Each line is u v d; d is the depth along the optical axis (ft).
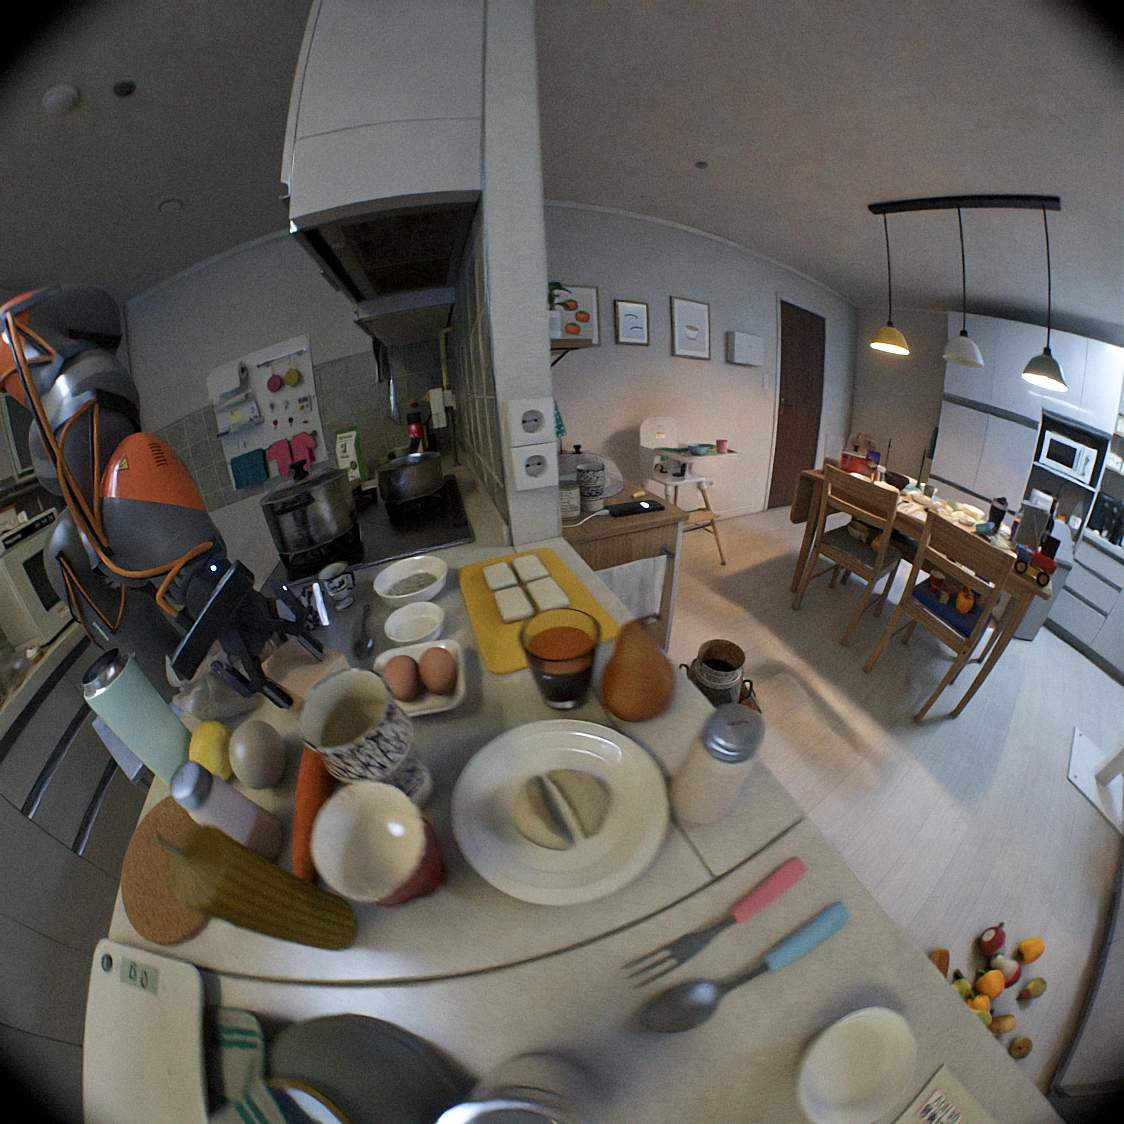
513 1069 0.180
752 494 9.678
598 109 1.886
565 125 2.206
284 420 4.636
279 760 0.758
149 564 0.607
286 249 3.140
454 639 1.454
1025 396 3.216
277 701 0.934
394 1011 0.289
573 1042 0.275
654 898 0.576
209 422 3.901
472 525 2.535
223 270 2.711
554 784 0.855
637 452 7.717
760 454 9.124
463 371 3.100
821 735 3.548
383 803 0.628
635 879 0.626
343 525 2.109
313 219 0.921
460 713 1.113
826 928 0.386
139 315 2.081
